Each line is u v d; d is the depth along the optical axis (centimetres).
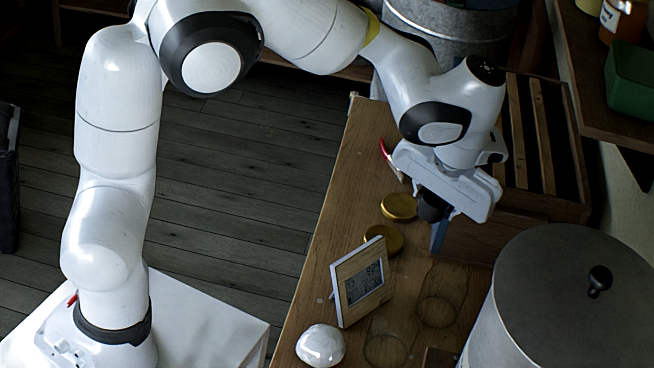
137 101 95.9
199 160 297.7
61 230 271.5
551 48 206.6
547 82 154.8
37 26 384.0
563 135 146.2
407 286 137.2
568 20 115.4
